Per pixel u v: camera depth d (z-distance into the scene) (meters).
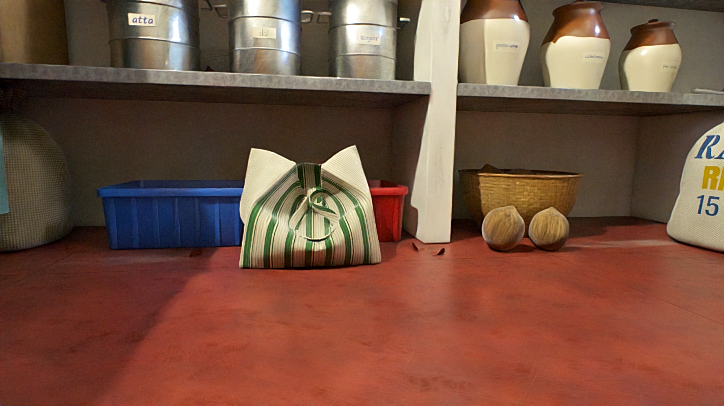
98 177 1.340
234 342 0.562
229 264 0.935
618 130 1.664
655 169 1.602
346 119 1.460
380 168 1.506
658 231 1.396
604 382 0.477
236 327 0.609
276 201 0.968
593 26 1.238
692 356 0.541
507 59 1.192
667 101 1.228
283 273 0.873
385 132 1.491
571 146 1.634
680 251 1.116
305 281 0.822
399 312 0.673
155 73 0.968
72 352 0.529
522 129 1.587
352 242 0.908
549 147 1.617
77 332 0.585
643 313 0.683
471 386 0.465
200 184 1.322
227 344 0.556
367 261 0.942
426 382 0.472
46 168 1.051
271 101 1.303
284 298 0.729
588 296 0.760
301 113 1.429
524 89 1.141
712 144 1.102
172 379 0.471
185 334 0.584
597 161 1.664
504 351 0.547
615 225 1.499
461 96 1.118
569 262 0.991
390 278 0.849
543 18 1.542
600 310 0.693
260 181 0.947
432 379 0.478
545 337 0.590
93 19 1.278
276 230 0.883
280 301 0.714
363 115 1.469
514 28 1.169
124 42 1.002
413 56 1.239
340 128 1.460
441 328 0.615
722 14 1.679
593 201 1.686
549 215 1.084
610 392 0.457
